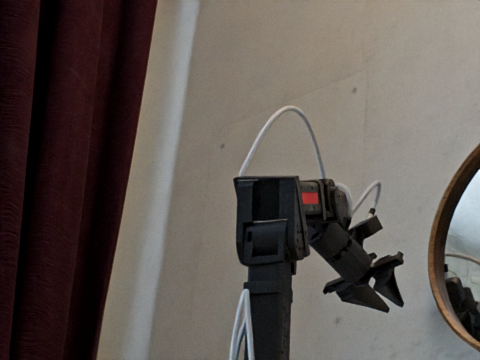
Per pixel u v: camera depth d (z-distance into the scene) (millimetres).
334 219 1963
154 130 2844
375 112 2421
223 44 2834
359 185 2356
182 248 2590
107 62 2746
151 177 2769
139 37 2727
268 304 1662
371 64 2493
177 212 2655
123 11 2805
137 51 2708
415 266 2177
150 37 2739
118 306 2630
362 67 2506
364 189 2342
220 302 2442
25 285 2286
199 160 2692
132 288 2629
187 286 2525
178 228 2628
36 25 2449
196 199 2636
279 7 2769
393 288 2052
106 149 2625
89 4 2616
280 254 1679
